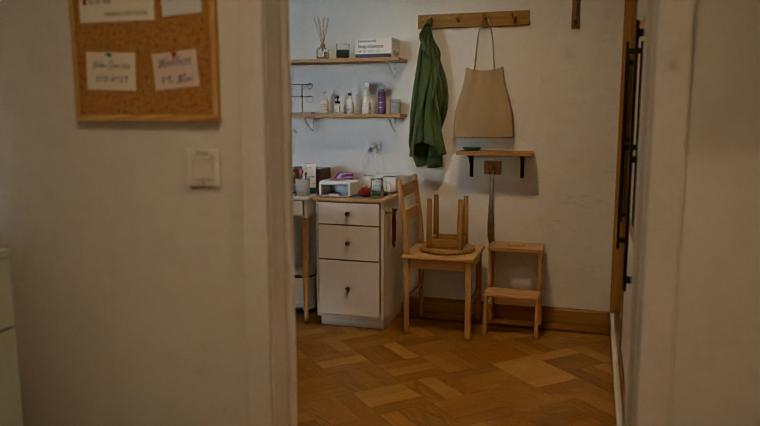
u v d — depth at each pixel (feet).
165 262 5.726
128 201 5.749
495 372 10.885
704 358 4.590
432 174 13.764
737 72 4.298
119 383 6.039
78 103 5.695
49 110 5.853
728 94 4.330
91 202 5.859
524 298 12.348
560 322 13.370
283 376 5.740
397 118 13.814
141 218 5.734
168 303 5.774
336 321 13.292
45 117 5.875
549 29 12.735
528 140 13.124
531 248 12.740
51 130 5.876
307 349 11.946
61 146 5.869
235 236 5.499
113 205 5.798
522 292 12.592
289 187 5.603
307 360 11.423
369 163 14.119
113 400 6.084
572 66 12.708
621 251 12.819
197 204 5.560
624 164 12.469
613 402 9.769
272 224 5.423
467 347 12.027
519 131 13.150
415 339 12.450
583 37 12.583
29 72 5.858
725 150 4.379
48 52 5.774
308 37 14.125
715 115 4.368
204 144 5.465
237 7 5.169
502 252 13.571
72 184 5.890
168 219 5.659
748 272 4.439
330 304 13.080
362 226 12.682
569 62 12.713
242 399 5.692
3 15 5.854
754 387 4.525
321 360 11.421
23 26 5.810
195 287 5.674
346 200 12.673
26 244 6.125
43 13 5.734
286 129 5.525
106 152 5.744
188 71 5.369
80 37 5.616
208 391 5.779
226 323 5.636
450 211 13.762
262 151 5.275
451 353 11.734
